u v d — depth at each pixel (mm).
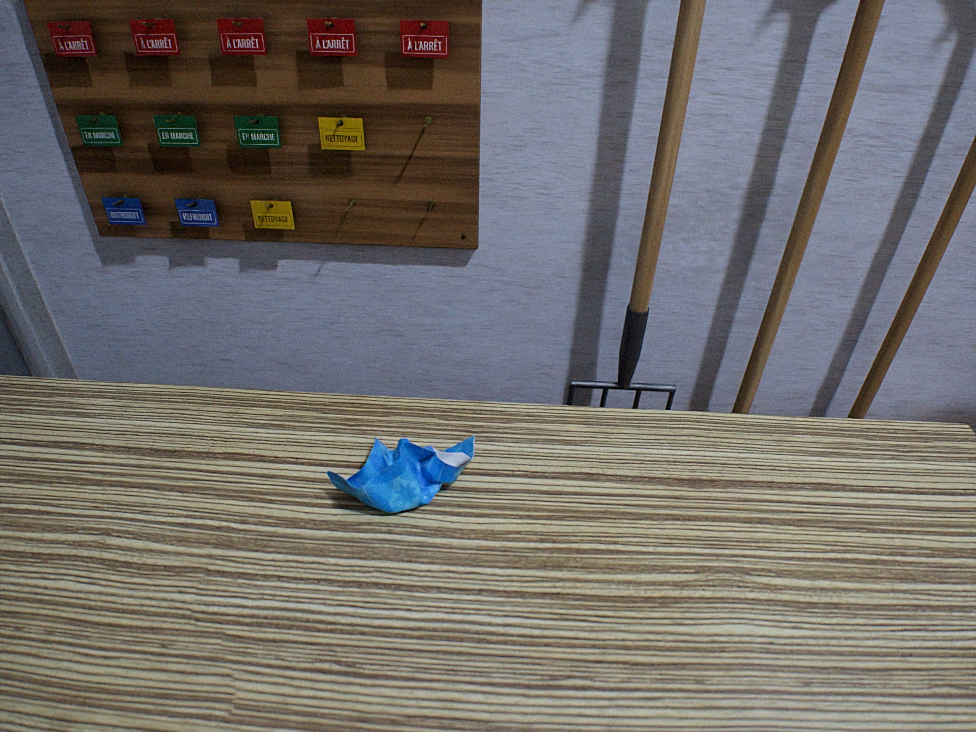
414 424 865
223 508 735
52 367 1314
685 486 783
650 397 1288
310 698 558
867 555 698
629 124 966
